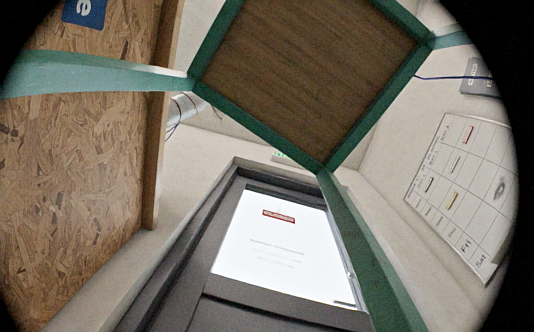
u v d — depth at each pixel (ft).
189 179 3.900
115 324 1.640
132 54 1.514
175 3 1.617
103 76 0.845
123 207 2.001
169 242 2.508
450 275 3.021
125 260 2.015
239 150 6.410
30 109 0.912
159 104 1.937
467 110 3.439
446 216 3.432
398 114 5.866
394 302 0.645
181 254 2.548
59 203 1.254
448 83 4.044
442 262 3.302
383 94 1.654
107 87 0.909
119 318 1.691
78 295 1.578
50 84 0.636
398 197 5.016
